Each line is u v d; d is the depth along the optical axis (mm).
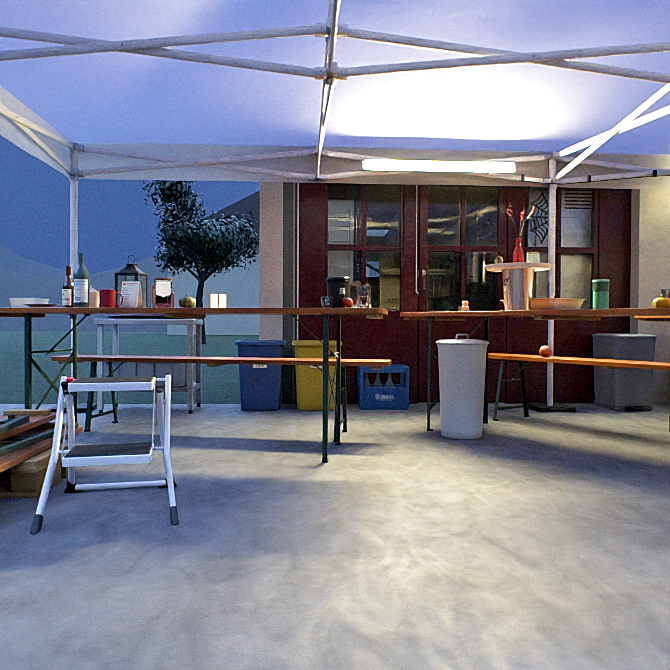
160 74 3971
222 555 1794
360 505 2298
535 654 1260
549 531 2016
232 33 2750
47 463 2468
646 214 5189
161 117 4408
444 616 1425
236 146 4785
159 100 4214
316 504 2308
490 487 2561
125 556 1780
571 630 1360
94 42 2737
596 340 5145
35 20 3063
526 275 3381
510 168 4740
